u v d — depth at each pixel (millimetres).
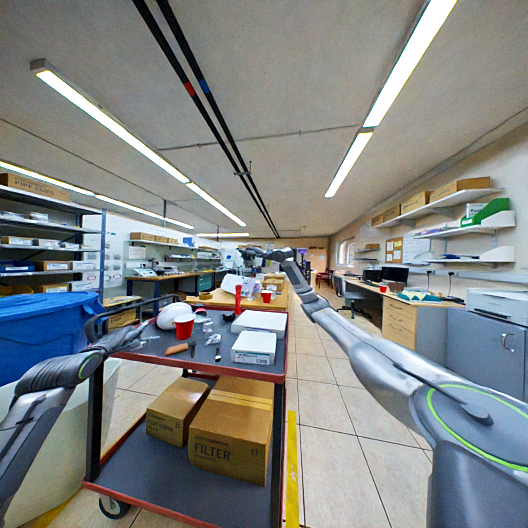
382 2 624
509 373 818
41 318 747
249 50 773
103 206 3160
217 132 1148
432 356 1195
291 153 1508
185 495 448
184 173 1887
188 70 859
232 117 1138
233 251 7229
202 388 697
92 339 490
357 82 903
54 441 482
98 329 1497
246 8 644
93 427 467
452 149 1418
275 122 1173
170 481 476
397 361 207
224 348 501
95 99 1025
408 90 940
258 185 2162
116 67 851
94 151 1528
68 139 1378
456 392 143
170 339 551
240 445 480
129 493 450
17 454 199
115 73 879
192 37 731
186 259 3250
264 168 1761
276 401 369
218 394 637
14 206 1221
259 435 490
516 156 1119
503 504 66
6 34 732
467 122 1145
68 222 1519
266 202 2789
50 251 1411
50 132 1304
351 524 477
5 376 675
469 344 1003
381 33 708
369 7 636
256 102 1027
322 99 1001
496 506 65
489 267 1253
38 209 1337
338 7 638
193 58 727
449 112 1072
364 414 823
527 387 755
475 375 966
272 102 1025
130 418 782
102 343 376
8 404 580
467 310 1046
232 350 435
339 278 2308
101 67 852
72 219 1546
